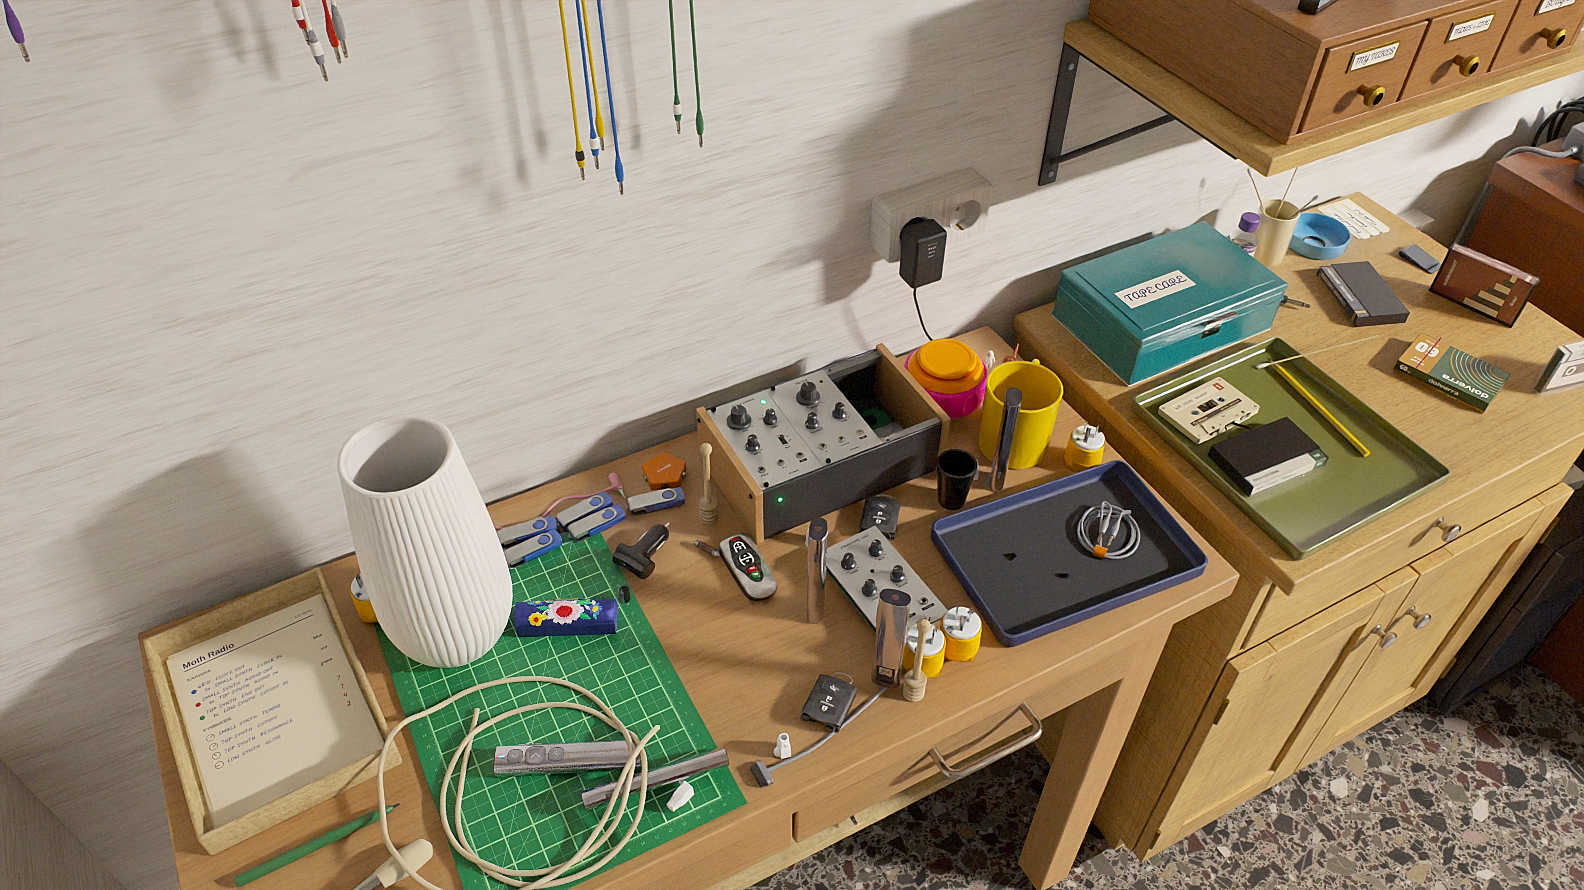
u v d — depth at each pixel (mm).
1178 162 1444
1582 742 1865
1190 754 1451
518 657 1093
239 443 1052
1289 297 1486
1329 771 1832
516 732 1036
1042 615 1127
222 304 956
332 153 918
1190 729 1430
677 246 1149
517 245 1058
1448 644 1709
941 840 1753
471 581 996
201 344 970
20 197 825
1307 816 1778
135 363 952
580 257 1101
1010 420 1170
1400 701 1799
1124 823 1663
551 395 1197
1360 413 1327
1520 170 1705
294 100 877
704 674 1085
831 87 1113
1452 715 1903
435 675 1078
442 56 910
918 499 1240
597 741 1013
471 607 1011
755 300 1249
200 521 1086
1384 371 1386
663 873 975
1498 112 1741
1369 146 1629
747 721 1049
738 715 1054
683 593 1151
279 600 1131
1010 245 1393
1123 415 1331
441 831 974
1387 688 1733
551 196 1042
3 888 1048
